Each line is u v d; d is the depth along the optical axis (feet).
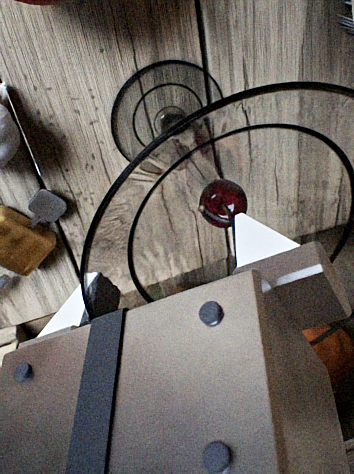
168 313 0.414
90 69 0.836
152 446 0.337
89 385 0.402
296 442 0.318
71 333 0.465
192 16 0.831
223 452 0.301
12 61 0.792
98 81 0.852
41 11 0.759
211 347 0.366
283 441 0.296
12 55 0.786
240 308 0.376
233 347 0.356
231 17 0.850
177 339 0.389
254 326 0.358
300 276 0.438
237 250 0.518
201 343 0.374
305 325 0.493
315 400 0.411
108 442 0.359
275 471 0.282
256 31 0.878
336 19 0.906
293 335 0.425
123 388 0.385
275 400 0.315
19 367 0.463
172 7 0.813
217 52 0.881
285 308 0.436
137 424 0.356
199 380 0.353
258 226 0.530
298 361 0.406
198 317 0.393
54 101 0.851
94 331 0.444
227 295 0.392
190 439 0.325
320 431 0.388
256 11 0.856
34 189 0.942
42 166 0.918
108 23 0.799
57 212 0.952
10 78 0.807
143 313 0.430
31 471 0.378
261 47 0.899
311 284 0.445
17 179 0.920
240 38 0.878
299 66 0.944
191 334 0.385
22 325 4.516
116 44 0.823
